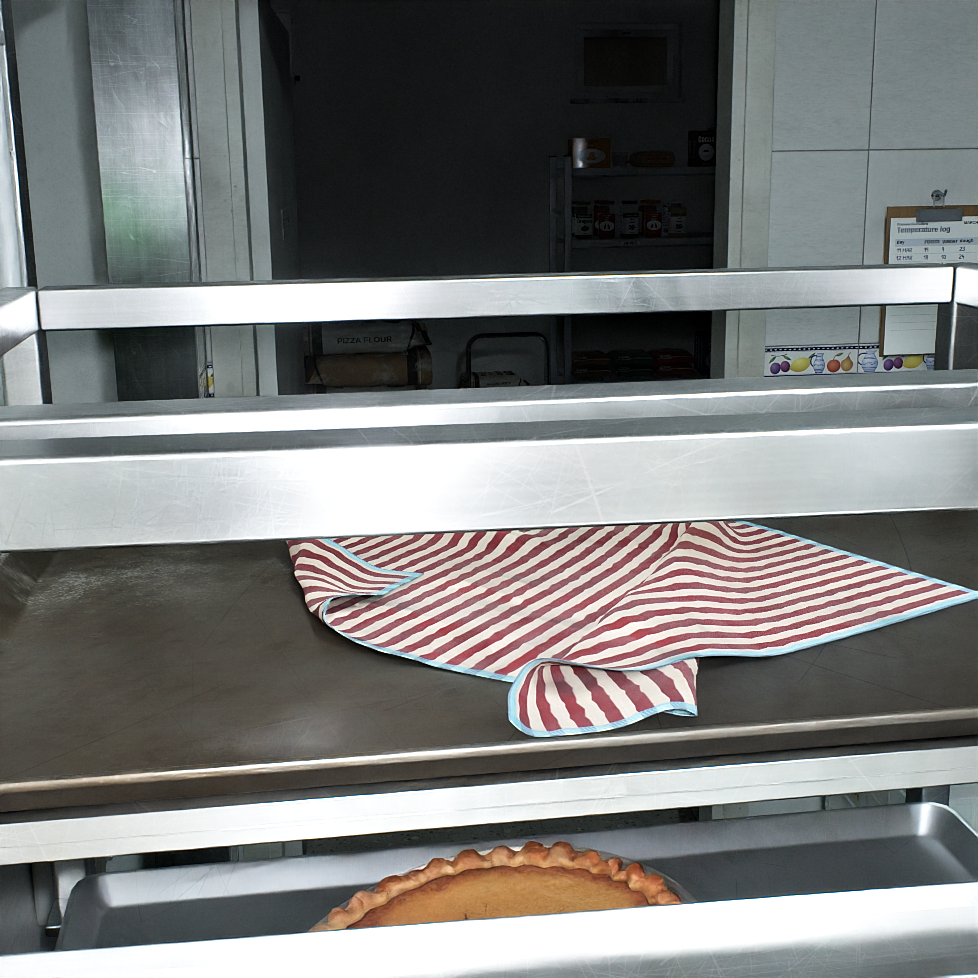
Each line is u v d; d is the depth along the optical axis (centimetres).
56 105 264.4
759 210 284.3
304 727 52.3
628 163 744.9
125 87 246.2
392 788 47.8
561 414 41.0
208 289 80.7
